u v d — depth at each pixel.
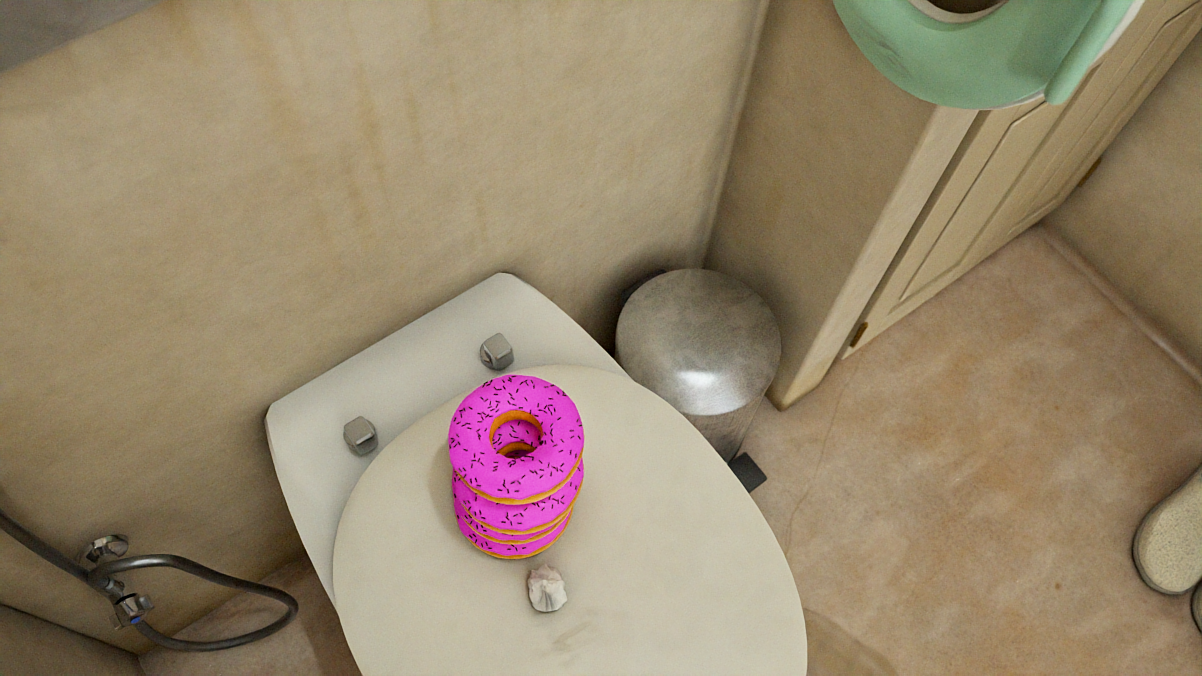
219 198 0.647
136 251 0.636
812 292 1.100
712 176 1.120
